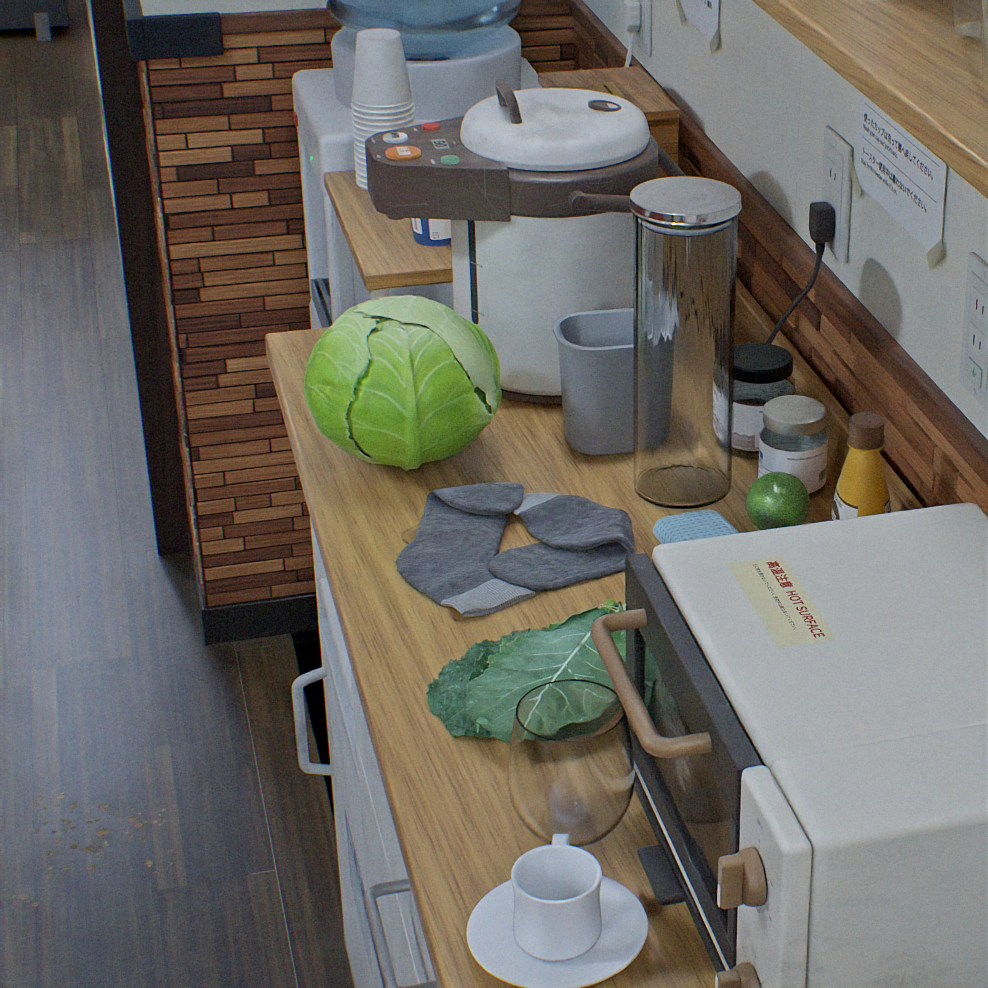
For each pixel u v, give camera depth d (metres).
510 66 2.698
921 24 1.446
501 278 2.044
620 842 1.480
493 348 1.961
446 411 1.891
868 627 1.345
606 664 1.340
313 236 2.927
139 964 2.585
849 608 1.366
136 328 3.294
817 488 1.944
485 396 1.938
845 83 1.963
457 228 2.067
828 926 1.173
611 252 2.046
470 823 1.495
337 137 2.597
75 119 5.493
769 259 2.231
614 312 2.031
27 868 2.744
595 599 1.776
